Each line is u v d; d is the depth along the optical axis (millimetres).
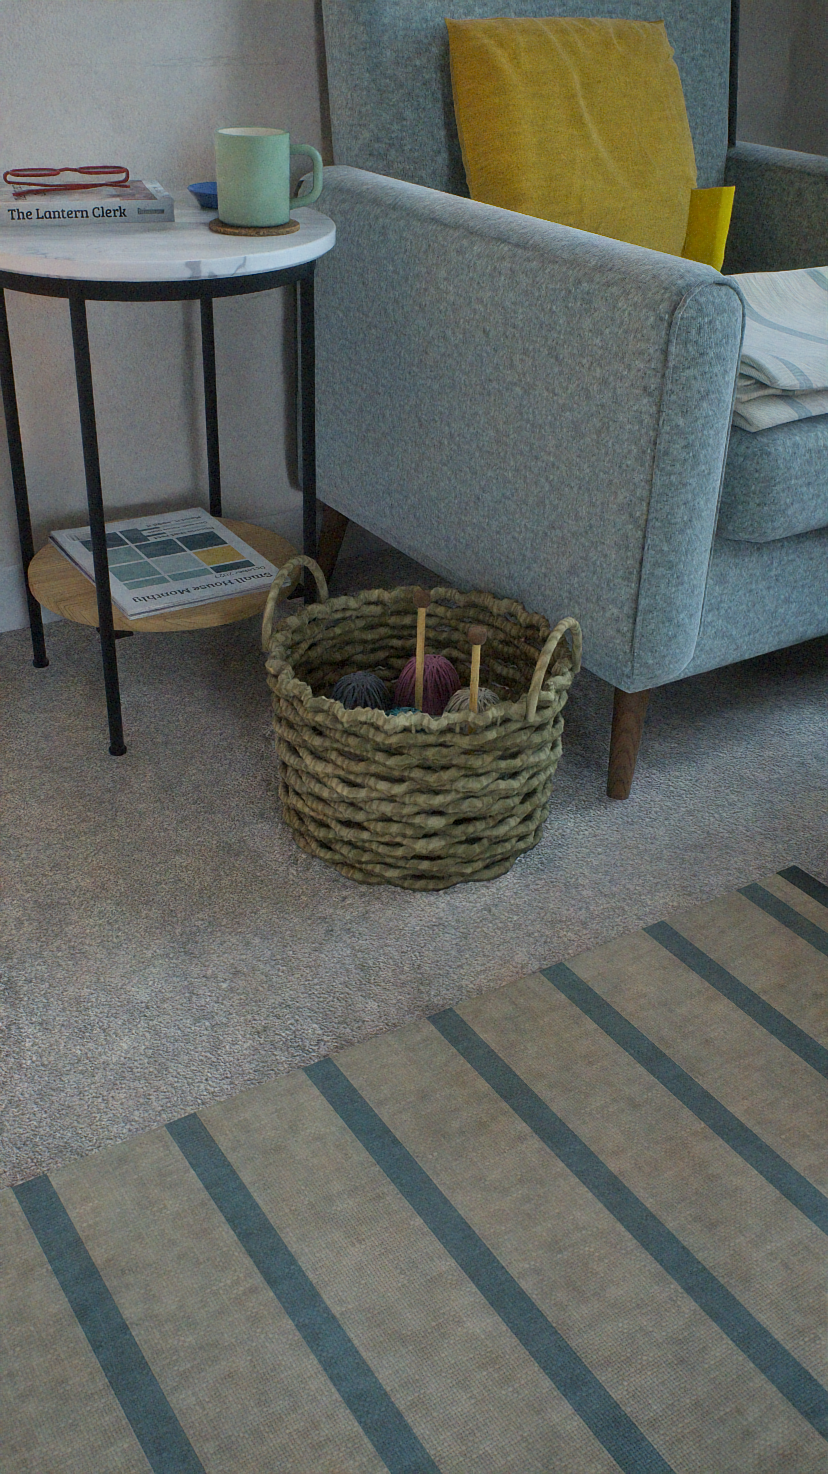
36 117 1716
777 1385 975
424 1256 1061
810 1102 1213
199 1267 1047
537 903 1459
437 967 1365
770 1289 1044
